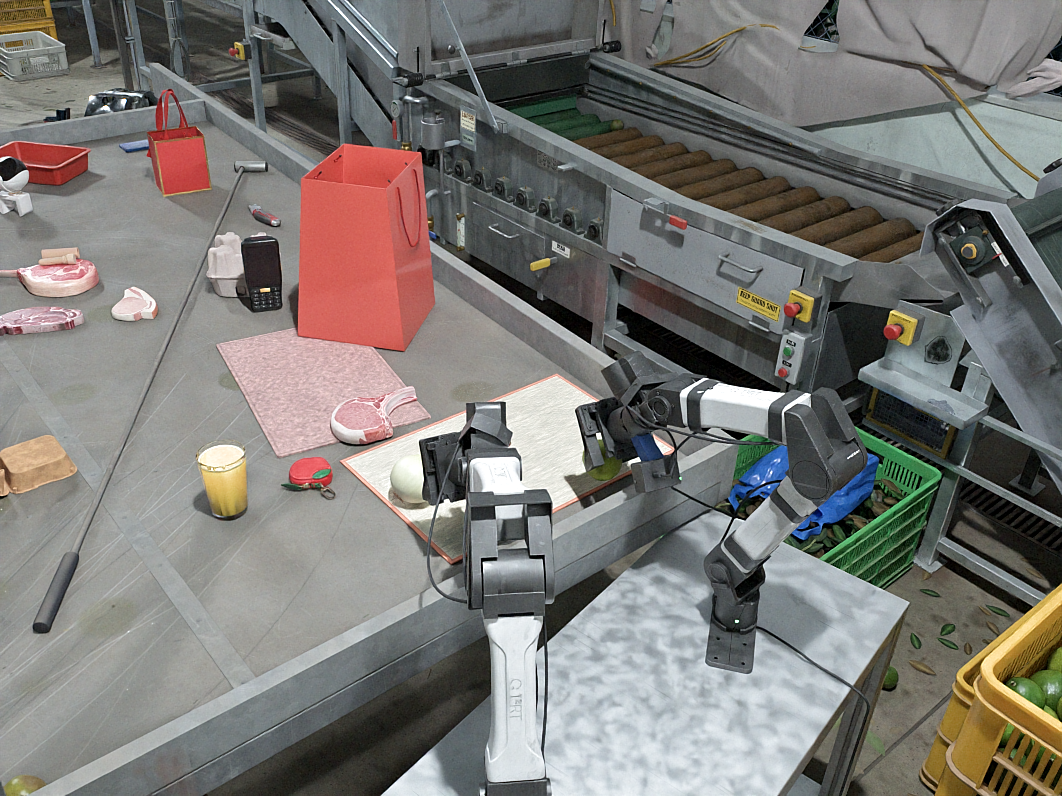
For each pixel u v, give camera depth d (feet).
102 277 7.691
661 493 5.338
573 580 5.152
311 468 5.557
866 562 7.801
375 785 6.583
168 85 11.946
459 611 4.629
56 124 10.174
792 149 11.465
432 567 5.002
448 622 4.611
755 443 4.382
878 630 5.017
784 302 8.757
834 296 8.564
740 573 4.703
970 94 11.864
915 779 6.761
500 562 3.489
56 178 9.241
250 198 9.201
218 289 7.428
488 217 11.901
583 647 4.853
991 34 11.371
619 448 5.135
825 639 4.951
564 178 10.854
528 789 3.595
